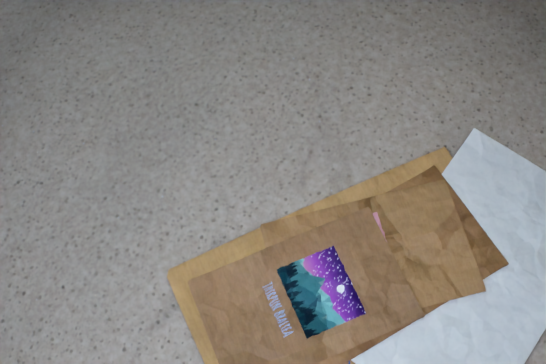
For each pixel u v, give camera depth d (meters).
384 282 0.705
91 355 0.711
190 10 0.846
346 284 0.708
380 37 0.809
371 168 0.753
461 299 0.697
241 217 0.746
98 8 0.862
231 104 0.792
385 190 0.742
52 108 0.814
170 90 0.806
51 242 0.755
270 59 0.809
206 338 0.705
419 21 0.814
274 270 0.719
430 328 0.691
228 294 0.717
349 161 0.757
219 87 0.802
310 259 0.720
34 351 0.718
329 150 0.764
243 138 0.776
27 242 0.758
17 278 0.745
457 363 0.678
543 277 0.699
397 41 0.806
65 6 0.870
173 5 0.851
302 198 0.748
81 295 0.733
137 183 0.769
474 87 0.778
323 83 0.793
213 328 0.706
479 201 0.729
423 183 0.739
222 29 0.830
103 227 0.756
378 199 0.736
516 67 0.784
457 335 0.686
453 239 0.715
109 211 0.761
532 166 0.739
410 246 0.716
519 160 0.743
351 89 0.787
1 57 0.851
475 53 0.794
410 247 0.716
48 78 0.830
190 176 0.766
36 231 0.761
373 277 0.708
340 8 0.828
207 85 0.804
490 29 0.804
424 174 0.742
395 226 0.725
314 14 0.828
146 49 0.830
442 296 0.696
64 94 0.819
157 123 0.792
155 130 0.790
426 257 0.711
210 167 0.768
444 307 0.696
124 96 0.809
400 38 0.807
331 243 0.723
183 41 0.829
